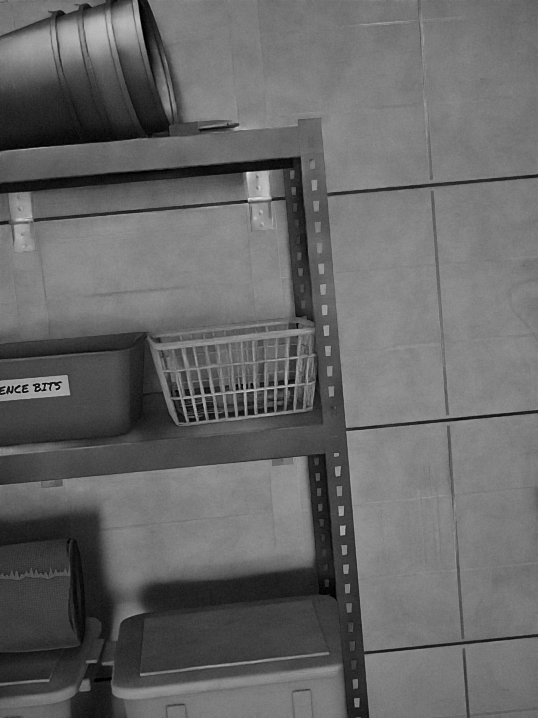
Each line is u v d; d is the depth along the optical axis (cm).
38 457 213.9
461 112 292.6
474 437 303.3
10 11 284.4
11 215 290.4
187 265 294.3
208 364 224.8
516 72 291.9
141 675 229.0
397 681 310.8
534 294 299.3
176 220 292.8
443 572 307.4
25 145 229.9
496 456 304.2
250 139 208.3
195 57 288.0
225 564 304.6
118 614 305.1
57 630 239.6
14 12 284.7
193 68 288.3
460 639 310.1
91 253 292.9
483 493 305.2
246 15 287.0
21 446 221.3
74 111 222.8
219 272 294.9
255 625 249.8
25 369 219.2
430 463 303.7
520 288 298.9
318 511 279.8
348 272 296.3
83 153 207.3
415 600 308.2
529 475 305.3
